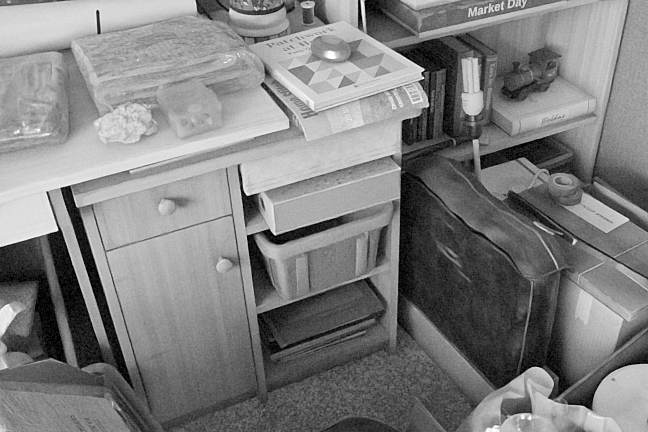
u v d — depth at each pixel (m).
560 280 1.455
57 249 1.827
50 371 1.065
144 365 1.407
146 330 1.361
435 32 1.582
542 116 1.907
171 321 1.375
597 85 1.944
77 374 1.099
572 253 1.458
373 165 1.353
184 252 1.300
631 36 1.830
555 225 1.439
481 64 1.845
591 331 1.429
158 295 1.328
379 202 1.370
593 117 1.972
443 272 1.501
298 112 1.171
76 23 1.328
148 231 1.244
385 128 1.298
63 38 1.329
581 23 1.933
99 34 1.291
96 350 1.771
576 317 1.452
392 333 1.672
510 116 1.899
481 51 1.845
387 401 1.618
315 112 1.174
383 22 1.648
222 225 1.303
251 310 1.446
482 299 1.404
